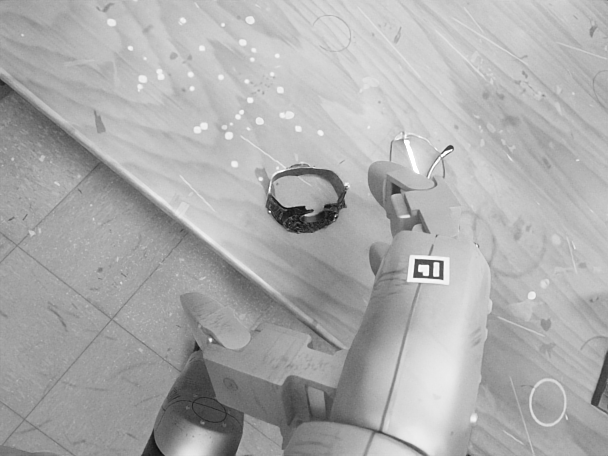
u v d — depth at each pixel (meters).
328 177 0.346
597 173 0.431
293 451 0.098
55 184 1.029
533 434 0.367
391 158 0.373
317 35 0.373
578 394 0.385
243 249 0.328
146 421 1.000
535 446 0.366
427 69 0.397
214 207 0.328
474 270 0.129
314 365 0.136
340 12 0.383
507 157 0.405
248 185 0.337
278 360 0.140
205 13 0.350
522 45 0.432
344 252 0.348
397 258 0.137
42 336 0.973
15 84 0.305
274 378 0.133
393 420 0.102
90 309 1.007
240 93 0.347
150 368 1.021
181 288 1.067
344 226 0.352
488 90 0.411
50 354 0.971
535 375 0.376
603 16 0.470
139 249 1.056
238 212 0.332
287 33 0.366
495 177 0.398
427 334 0.113
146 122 0.324
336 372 0.133
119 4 0.333
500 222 0.391
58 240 1.012
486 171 0.396
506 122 0.411
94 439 0.967
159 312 1.045
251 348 0.146
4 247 0.980
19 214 0.999
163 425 0.397
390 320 0.119
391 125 0.378
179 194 0.322
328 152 0.358
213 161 0.333
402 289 0.125
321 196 0.351
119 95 0.322
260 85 0.352
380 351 0.115
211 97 0.340
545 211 0.406
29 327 0.969
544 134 0.421
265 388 0.135
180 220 0.321
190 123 0.333
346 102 0.370
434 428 0.100
